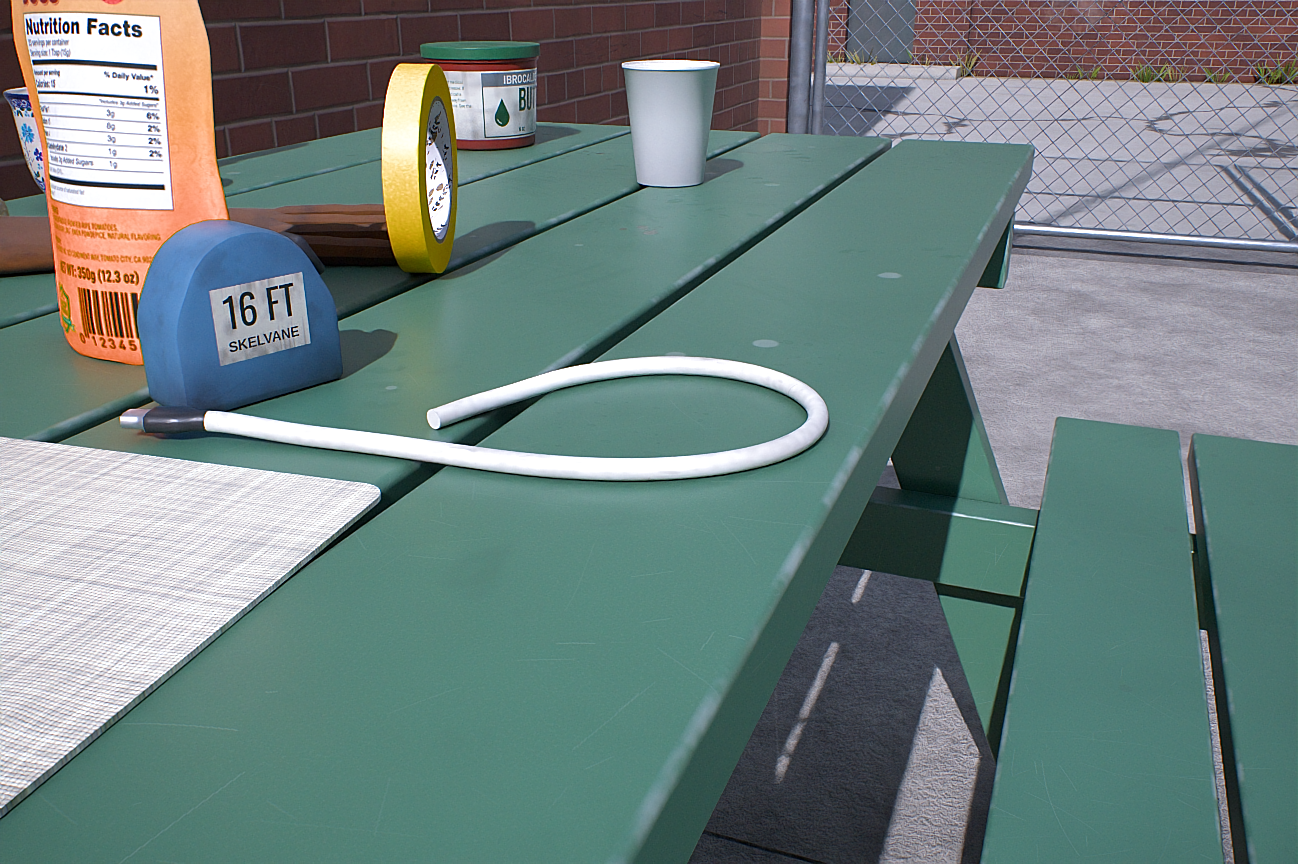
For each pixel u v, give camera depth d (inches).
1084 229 149.06
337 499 14.53
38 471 15.37
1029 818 25.69
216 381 17.36
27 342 21.11
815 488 15.04
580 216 32.31
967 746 54.92
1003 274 39.67
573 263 26.91
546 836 8.95
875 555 45.27
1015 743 28.20
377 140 47.28
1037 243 158.40
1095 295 132.51
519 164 41.57
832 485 15.16
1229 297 131.53
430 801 9.34
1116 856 24.59
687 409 17.80
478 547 13.49
